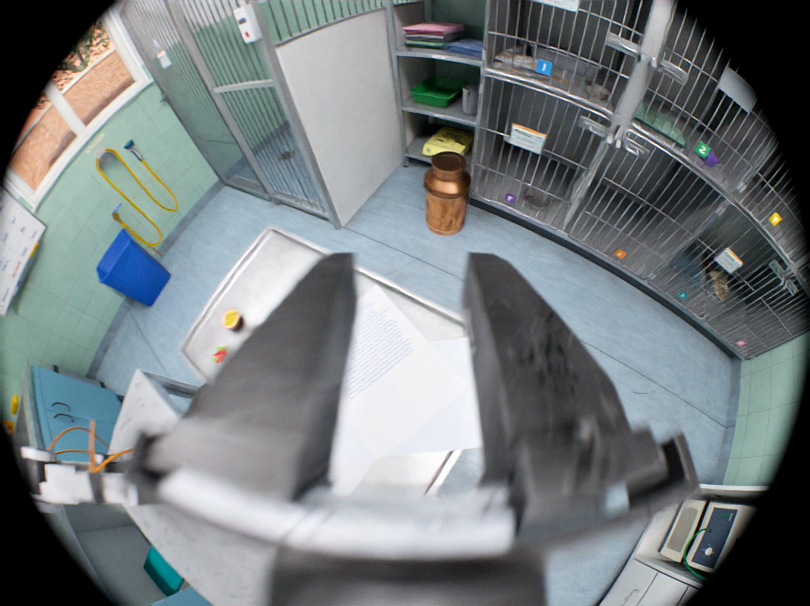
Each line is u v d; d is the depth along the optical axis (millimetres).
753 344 812
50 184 673
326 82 974
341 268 93
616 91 758
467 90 1202
